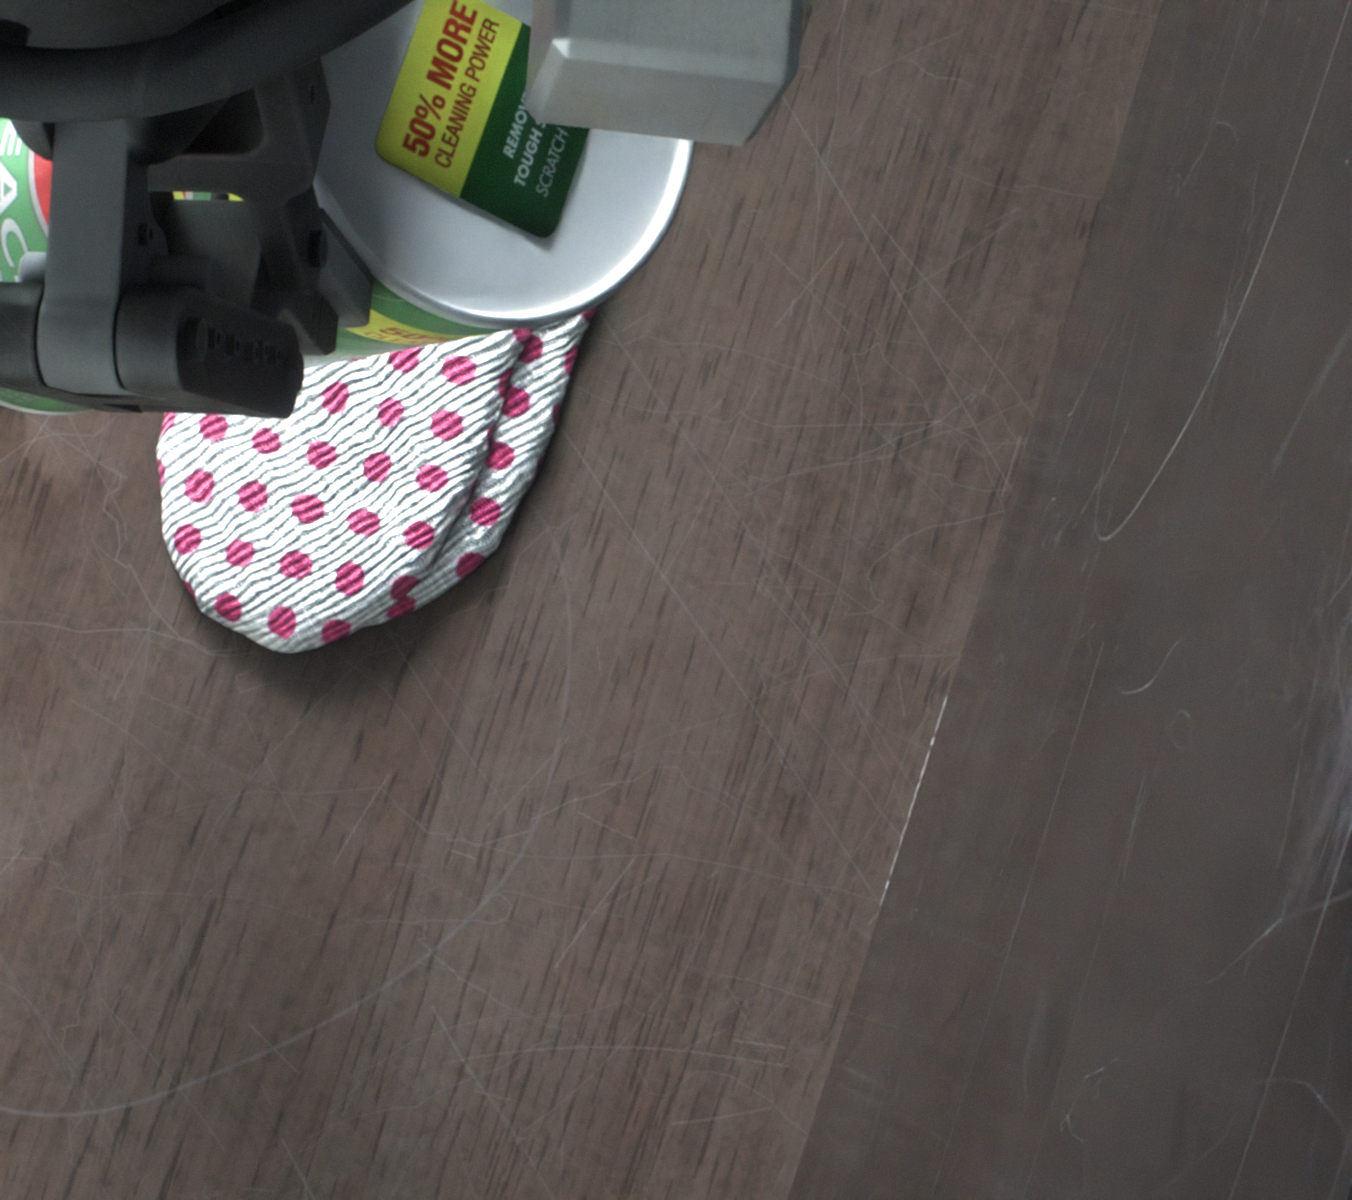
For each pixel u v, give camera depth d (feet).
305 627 2.336
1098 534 1.331
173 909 2.340
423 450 2.340
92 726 2.350
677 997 2.334
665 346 2.369
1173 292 1.332
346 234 1.647
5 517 2.362
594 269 1.724
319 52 1.056
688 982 2.335
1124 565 1.177
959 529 2.358
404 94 1.671
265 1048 2.332
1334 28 1.023
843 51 2.384
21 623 2.356
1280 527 0.800
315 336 1.611
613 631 2.354
